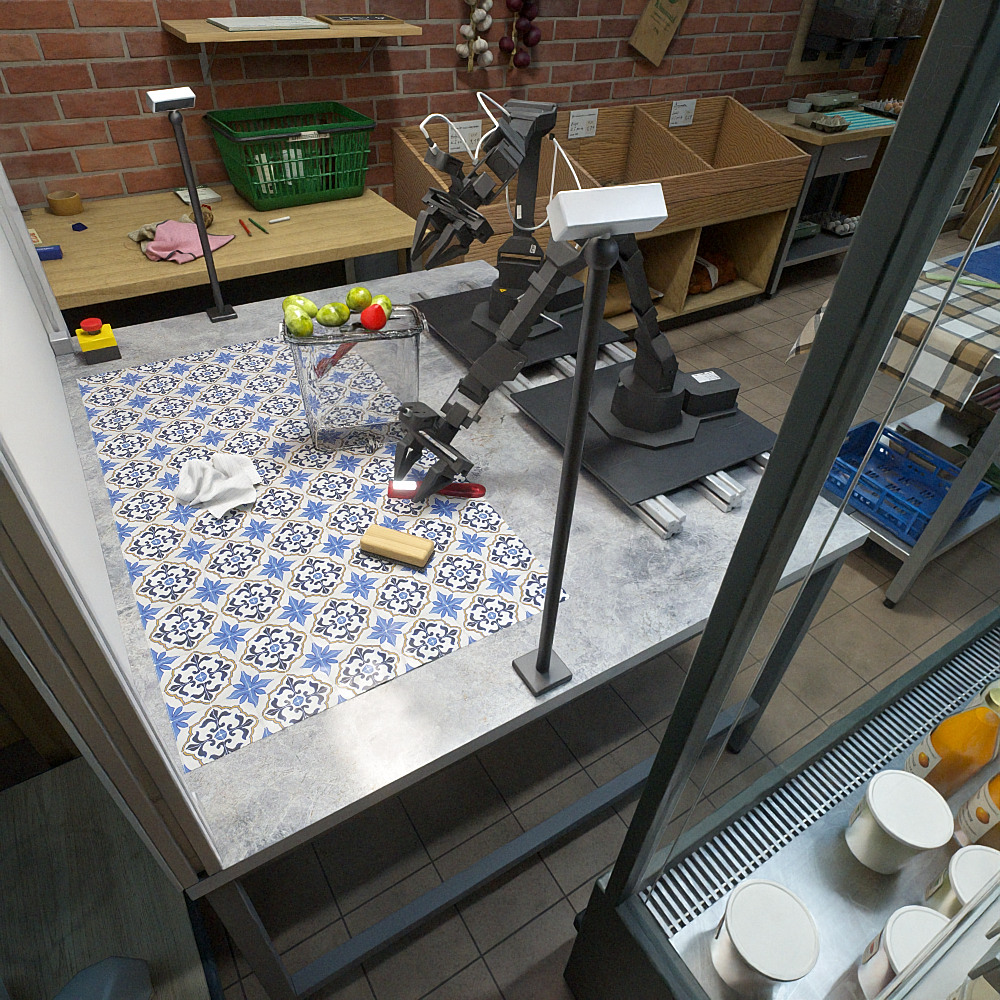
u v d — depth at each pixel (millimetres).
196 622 961
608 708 1724
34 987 1059
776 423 2746
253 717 854
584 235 528
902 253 350
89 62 2007
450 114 2668
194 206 1492
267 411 1360
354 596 1010
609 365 1565
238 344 1562
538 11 2618
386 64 2439
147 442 1271
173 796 605
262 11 2157
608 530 1144
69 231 1990
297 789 788
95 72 2025
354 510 1153
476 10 2412
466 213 1118
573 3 2673
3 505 379
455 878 1205
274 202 2182
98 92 2056
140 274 1788
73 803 1274
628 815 1520
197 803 735
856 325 373
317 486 1192
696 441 1270
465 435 1333
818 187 4115
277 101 2322
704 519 1175
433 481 1127
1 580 404
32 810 1261
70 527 826
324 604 994
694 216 2890
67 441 1130
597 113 2964
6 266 1173
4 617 419
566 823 1286
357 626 966
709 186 2836
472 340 1530
